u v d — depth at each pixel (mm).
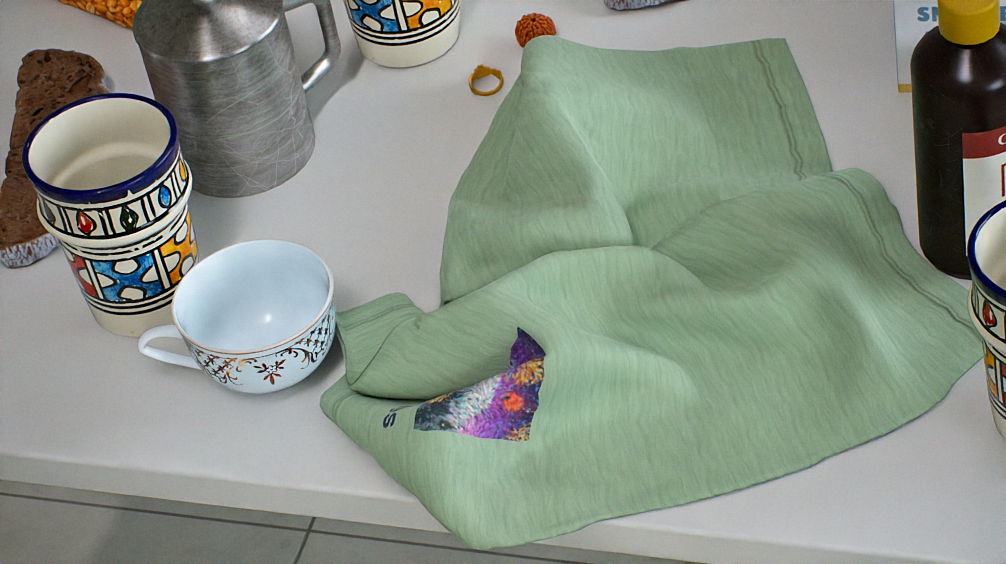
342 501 1410
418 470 1379
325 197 1572
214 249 1554
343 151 1600
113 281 1473
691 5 1652
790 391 1405
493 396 1386
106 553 2421
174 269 1483
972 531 1326
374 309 1479
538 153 1511
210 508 2443
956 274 1447
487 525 1366
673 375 1413
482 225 1486
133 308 1489
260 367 1422
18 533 2454
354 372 1445
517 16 1669
